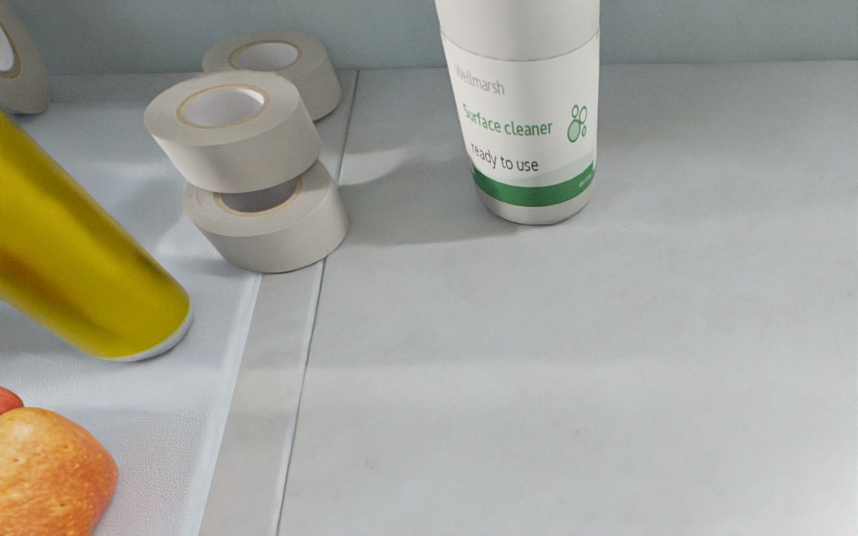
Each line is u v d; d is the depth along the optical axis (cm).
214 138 18.8
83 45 26.3
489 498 17.3
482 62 17.0
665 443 18.5
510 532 16.8
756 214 24.0
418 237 22.7
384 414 18.6
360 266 21.8
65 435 14.1
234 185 20.0
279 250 20.4
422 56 28.3
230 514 16.8
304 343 20.0
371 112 26.6
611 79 28.6
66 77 27.1
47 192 14.1
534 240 22.8
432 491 17.3
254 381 19.1
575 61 17.5
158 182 23.4
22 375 18.7
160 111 19.6
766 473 18.1
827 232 23.6
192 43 26.7
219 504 16.9
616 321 20.9
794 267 22.6
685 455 18.3
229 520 16.7
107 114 25.5
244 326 20.1
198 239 22.0
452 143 25.6
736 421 19.0
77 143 24.5
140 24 25.8
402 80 27.9
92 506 15.0
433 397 19.0
